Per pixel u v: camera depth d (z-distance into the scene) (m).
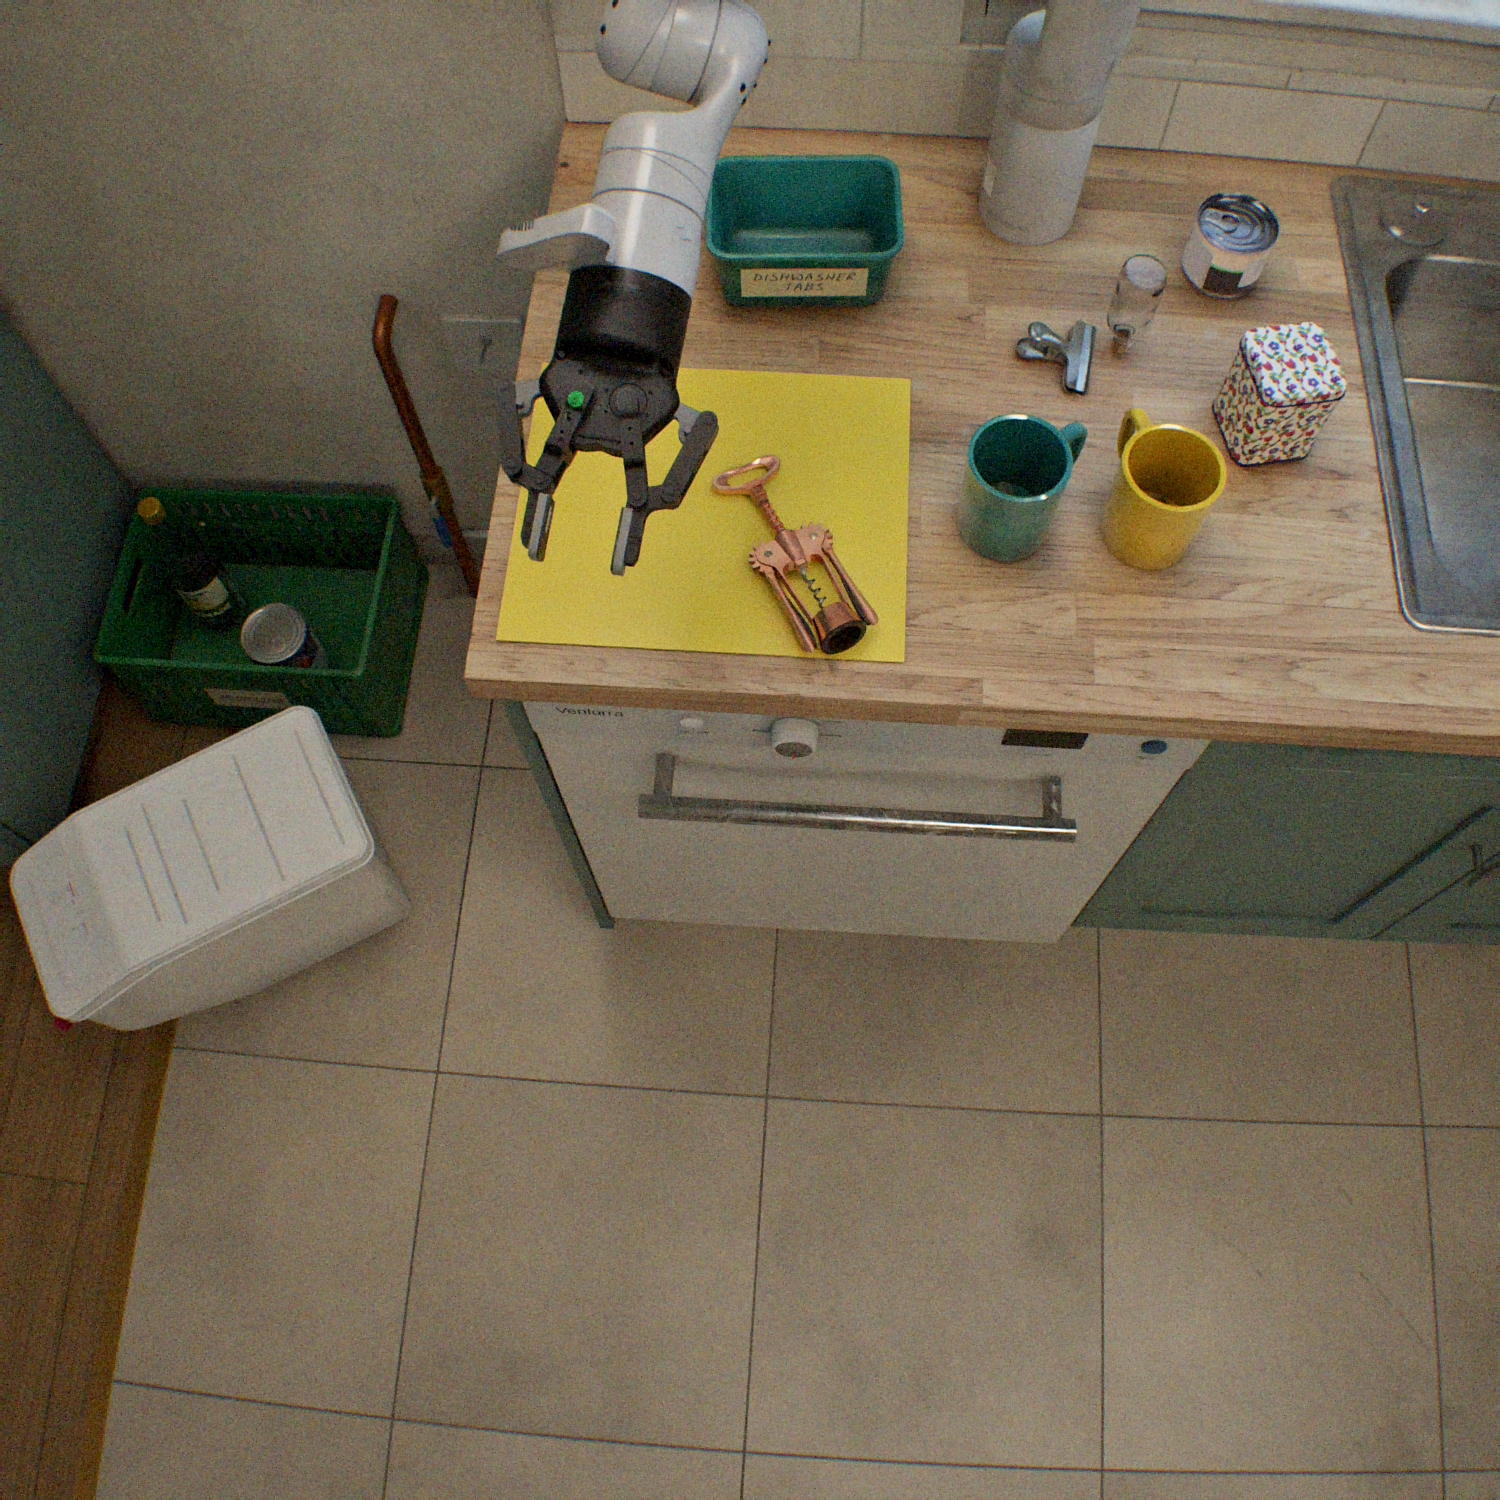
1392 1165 1.795
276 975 1.884
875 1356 1.712
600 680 1.094
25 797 1.768
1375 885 1.582
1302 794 1.313
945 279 1.255
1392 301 1.317
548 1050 1.875
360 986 1.912
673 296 0.800
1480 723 1.071
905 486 1.161
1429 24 1.137
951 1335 1.721
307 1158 1.816
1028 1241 1.767
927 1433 1.673
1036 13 1.119
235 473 1.994
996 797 1.335
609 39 0.808
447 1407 1.688
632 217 0.790
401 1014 1.896
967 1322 1.727
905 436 1.181
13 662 1.722
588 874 1.706
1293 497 1.157
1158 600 1.118
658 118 0.799
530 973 1.919
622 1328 1.728
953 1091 1.848
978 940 1.932
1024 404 1.197
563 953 1.930
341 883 1.717
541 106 1.335
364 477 1.986
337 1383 1.699
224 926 1.635
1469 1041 1.861
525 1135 1.829
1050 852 1.475
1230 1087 1.843
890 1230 1.775
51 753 1.830
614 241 0.788
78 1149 1.818
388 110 1.347
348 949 1.934
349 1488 1.647
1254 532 1.143
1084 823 1.386
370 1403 1.690
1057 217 1.243
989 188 1.242
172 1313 1.732
